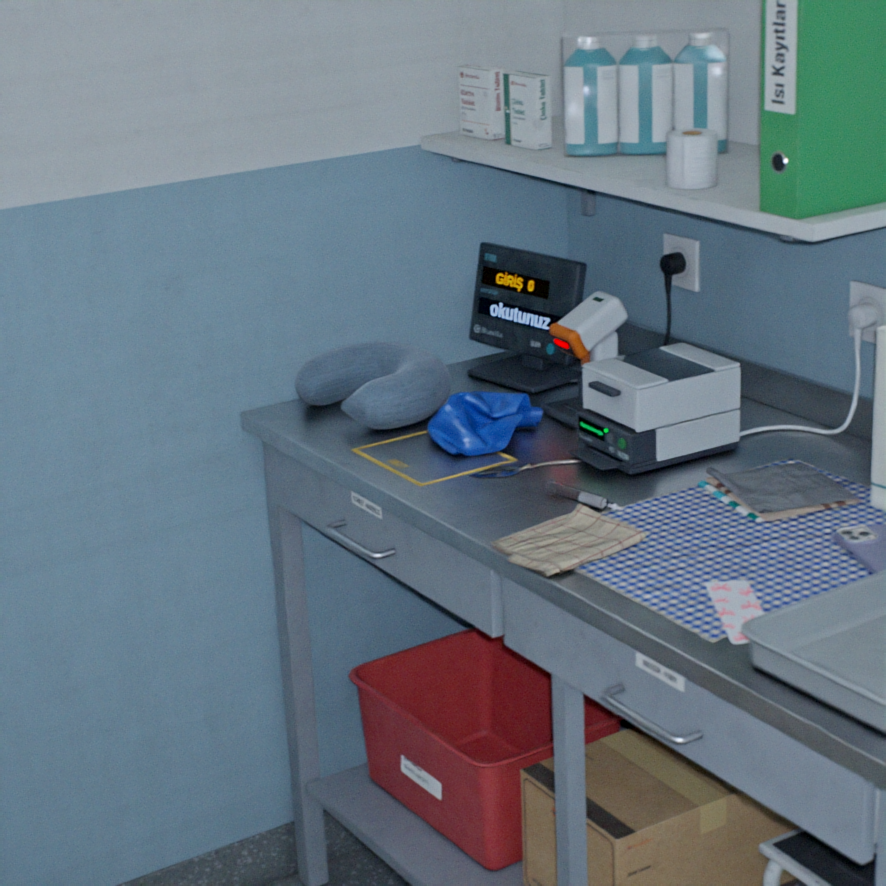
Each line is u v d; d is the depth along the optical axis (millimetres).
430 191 2939
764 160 2194
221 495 2871
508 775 2671
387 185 2891
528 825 2639
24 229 2578
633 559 2183
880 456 2278
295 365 2884
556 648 2183
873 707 1745
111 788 2899
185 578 2874
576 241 3097
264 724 3032
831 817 1804
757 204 2259
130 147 2635
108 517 2771
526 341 2862
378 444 2630
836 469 2447
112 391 2719
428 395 2682
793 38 2105
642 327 2947
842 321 2581
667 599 2068
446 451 2588
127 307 2697
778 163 2173
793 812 1855
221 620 2932
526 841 2655
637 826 2462
